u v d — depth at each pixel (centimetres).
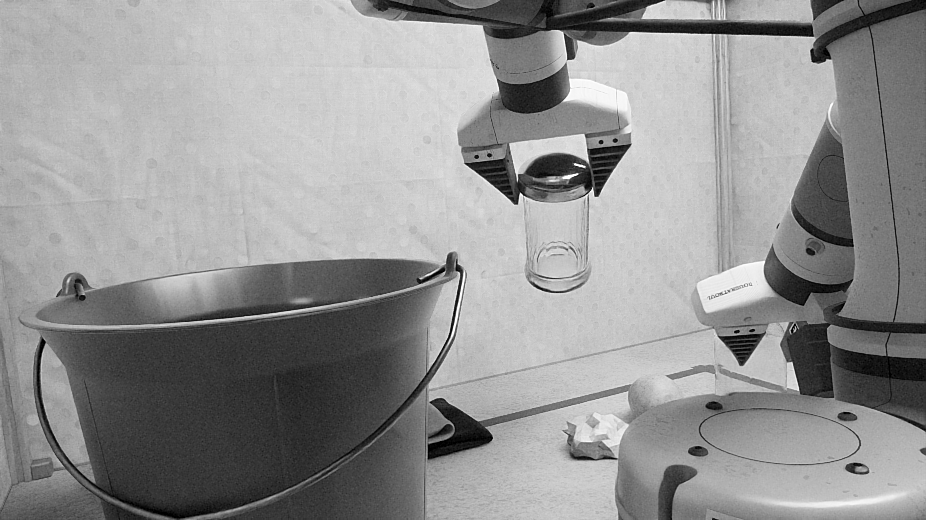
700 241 117.5
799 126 104.2
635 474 17.7
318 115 85.3
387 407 44.4
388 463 45.1
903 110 22.6
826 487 15.2
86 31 72.9
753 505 15.0
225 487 39.7
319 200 86.2
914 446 17.0
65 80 72.3
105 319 53.9
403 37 89.8
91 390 40.6
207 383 38.3
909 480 15.2
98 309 53.7
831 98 98.9
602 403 85.0
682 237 115.4
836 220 41.7
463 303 96.8
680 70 112.6
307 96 84.5
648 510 17.1
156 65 76.4
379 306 41.1
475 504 60.4
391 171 90.4
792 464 16.5
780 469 16.3
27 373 72.6
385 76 89.0
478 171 63.2
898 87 22.6
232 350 37.4
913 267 22.9
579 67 103.1
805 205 43.2
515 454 70.9
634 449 18.4
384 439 44.5
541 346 103.6
